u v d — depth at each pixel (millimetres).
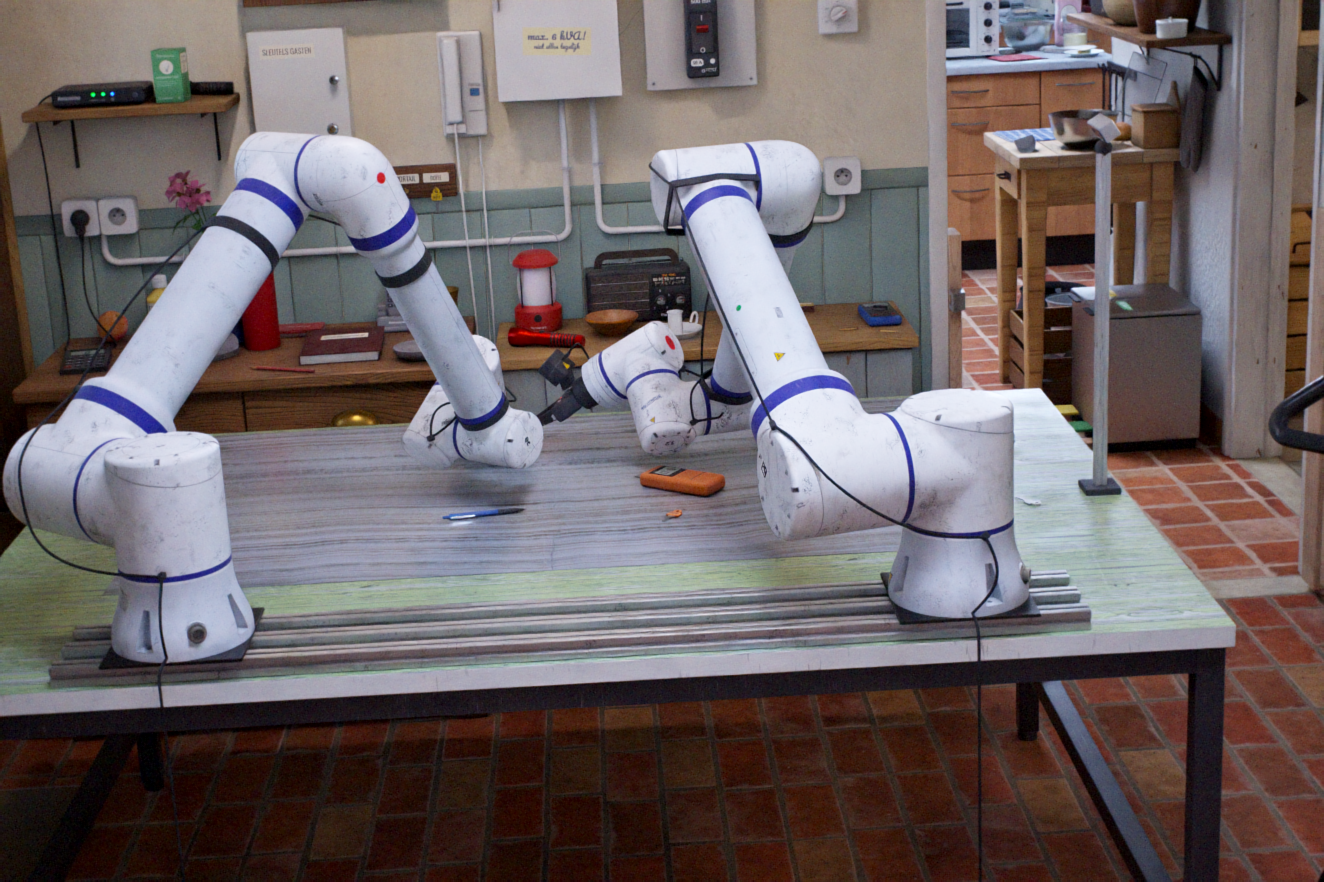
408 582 3166
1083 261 8817
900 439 2758
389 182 3110
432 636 2889
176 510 2765
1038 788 4025
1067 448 3677
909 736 4287
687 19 4444
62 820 3611
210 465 2793
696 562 3189
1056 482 3489
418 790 4154
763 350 2890
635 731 4380
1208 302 6206
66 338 4672
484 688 2825
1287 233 5854
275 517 3513
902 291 4712
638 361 3622
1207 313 6221
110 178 4585
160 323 3011
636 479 3622
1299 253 6283
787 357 2868
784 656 2824
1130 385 6082
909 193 4650
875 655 2827
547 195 4621
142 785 4241
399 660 2826
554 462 3748
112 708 2818
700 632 2825
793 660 2826
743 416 3618
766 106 4592
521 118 4581
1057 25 8980
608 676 2825
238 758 4346
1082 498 3399
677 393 3591
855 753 4220
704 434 3629
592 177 4621
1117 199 6386
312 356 4287
